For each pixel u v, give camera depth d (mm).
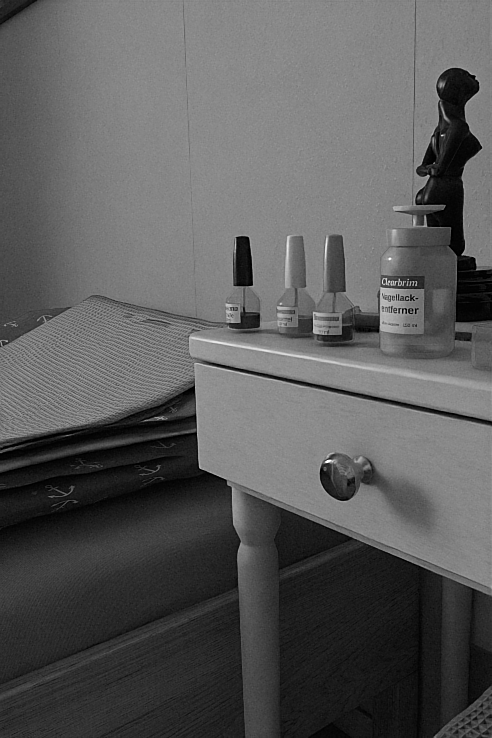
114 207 1618
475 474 442
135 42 1455
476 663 1006
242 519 688
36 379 1254
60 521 826
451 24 894
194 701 804
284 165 1166
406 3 941
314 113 1097
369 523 520
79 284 1812
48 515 846
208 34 1270
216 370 642
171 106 1389
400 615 1026
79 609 725
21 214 2037
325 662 937
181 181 1399
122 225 1601
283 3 1115
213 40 1261
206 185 1337
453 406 442
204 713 816
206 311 1395
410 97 957
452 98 710
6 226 2139
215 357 632
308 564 898
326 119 1080
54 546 761
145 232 1530
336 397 528
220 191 1307
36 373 1284
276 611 716
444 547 469
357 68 1020
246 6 1182
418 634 1061
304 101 1110
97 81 1597
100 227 1683
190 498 886
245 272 648
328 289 562
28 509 741
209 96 1292
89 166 1682
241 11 1193
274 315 1238
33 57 1832
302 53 1099
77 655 718
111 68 1542
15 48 1910
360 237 1061
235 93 1235
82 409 1039
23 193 2005
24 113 1924
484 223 898
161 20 1374
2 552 749
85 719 717
